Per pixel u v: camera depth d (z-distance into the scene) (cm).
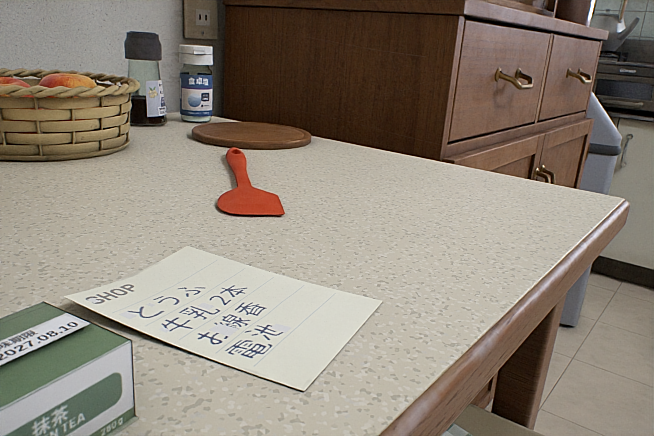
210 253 36.0
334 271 35.4
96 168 55.7
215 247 37.9
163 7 93.5
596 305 209.3
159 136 73.8
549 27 105.3
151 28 92.6
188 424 20.9
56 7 79.6
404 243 41.3
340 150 73.4
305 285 33.1
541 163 118.8
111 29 87.1
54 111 55.3
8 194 45.7
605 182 173.3
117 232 39.3
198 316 28.5
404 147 85.6
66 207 43.6
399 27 81.9
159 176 54.5
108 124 60.5
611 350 177.9
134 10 89.4
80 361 18.5
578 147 146.3
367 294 32.6
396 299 32.2
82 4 82.5
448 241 42.4
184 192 49.9
